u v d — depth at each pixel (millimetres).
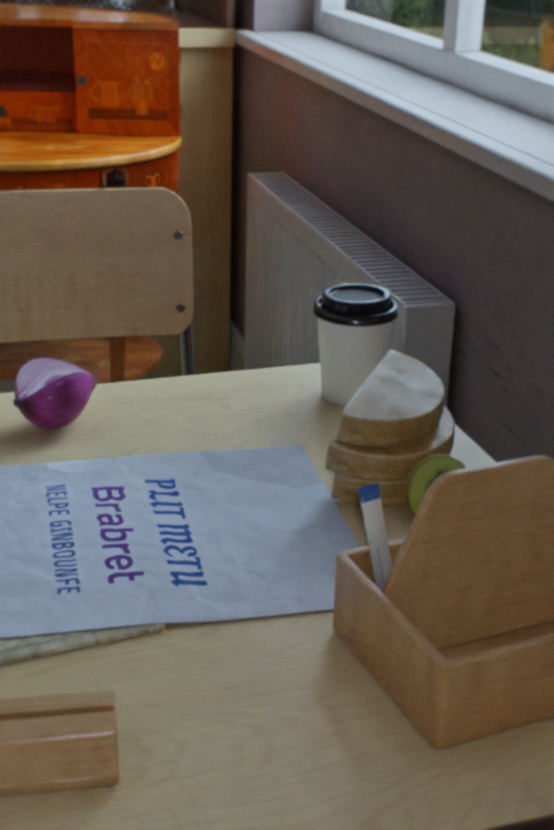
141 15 2446
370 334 1179
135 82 2381
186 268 1683
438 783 709
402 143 1985
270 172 2583
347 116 2223
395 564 778
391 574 779
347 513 1009
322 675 802
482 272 1744
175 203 1658
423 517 768
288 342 2409
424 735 742
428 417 1013
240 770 715
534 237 1587
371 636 792
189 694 780
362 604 797
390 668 772
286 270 2381
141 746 732
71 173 2223
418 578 786
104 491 1024
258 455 1102
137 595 875
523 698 747
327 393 1222
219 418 1179
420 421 1007
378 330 1181
